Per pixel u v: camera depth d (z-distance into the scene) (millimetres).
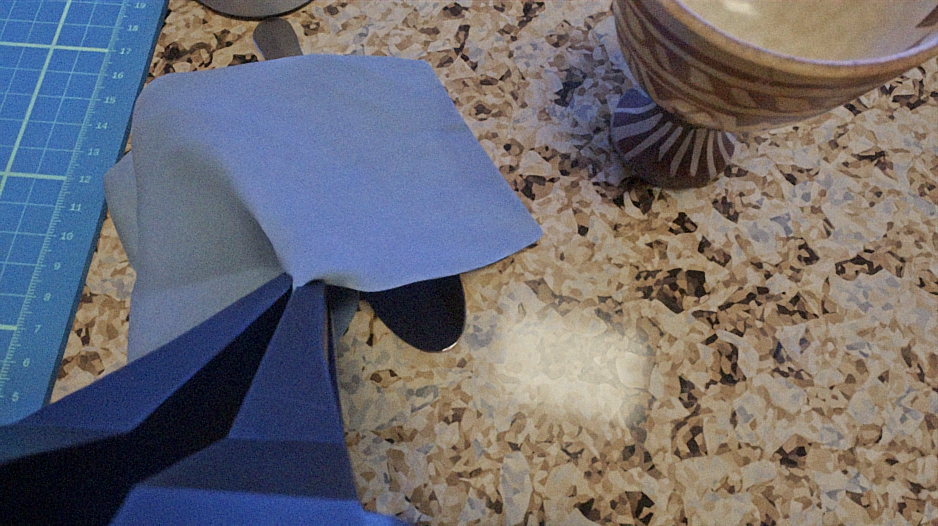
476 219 152
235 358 88
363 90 154
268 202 118
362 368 145
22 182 158
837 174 161
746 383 144
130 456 68
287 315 94
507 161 163
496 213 155
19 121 164
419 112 160
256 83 143
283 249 113
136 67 170
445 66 172
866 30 114
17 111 165
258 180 120
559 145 164
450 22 177
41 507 56
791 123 108
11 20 175
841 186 160
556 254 154
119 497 67
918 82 170
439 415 142
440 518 134
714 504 135
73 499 60
